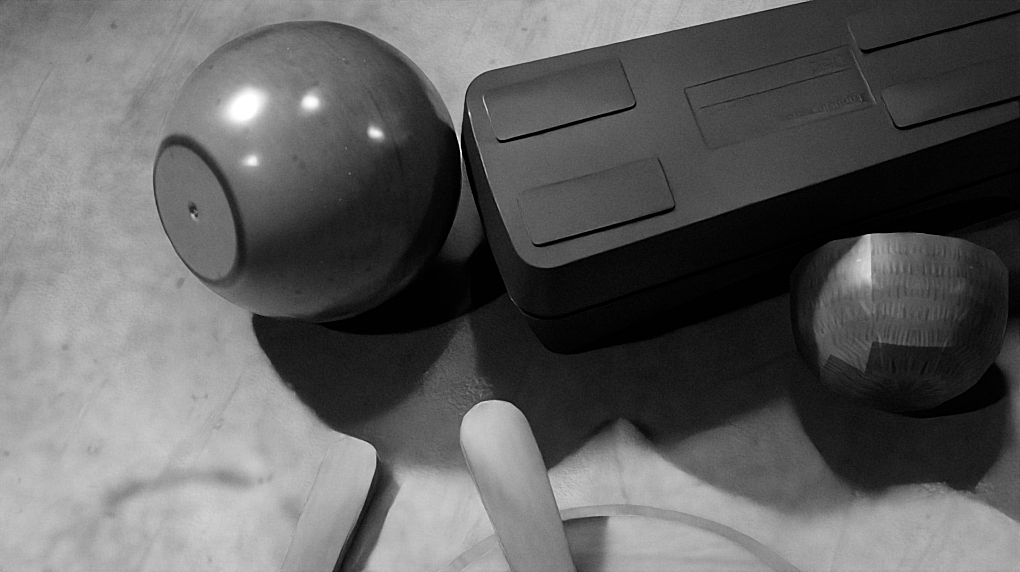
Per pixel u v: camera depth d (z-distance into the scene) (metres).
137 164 0.507
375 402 0.471
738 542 0.436
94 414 0.472
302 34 0.435
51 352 0.481
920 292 0.419
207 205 0.430
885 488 0.454
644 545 0.412
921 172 0.432
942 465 0.456
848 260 0.427
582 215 0.418
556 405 0.468
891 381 0.427
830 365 0.434
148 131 0.512
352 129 0.421
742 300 0.480
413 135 0.430
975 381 0.435
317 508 0.450
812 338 0.436
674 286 0.441
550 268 0.414
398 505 0.457
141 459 0.466
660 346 0.475
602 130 0.430
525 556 0.403
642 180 0.422
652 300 0.447
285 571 0.443
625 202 0.419
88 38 0.527
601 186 0.421
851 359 0.428
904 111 0.427
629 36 0.520
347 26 0.447
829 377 0.438
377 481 0.458
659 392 0.469
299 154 0.417
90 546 0.456
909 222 0.489
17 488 0.464
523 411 0.468
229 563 0.452
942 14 0.439
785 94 0.432
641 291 0.437
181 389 0.475
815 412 0.464
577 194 0.421
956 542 0.447
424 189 0.433
